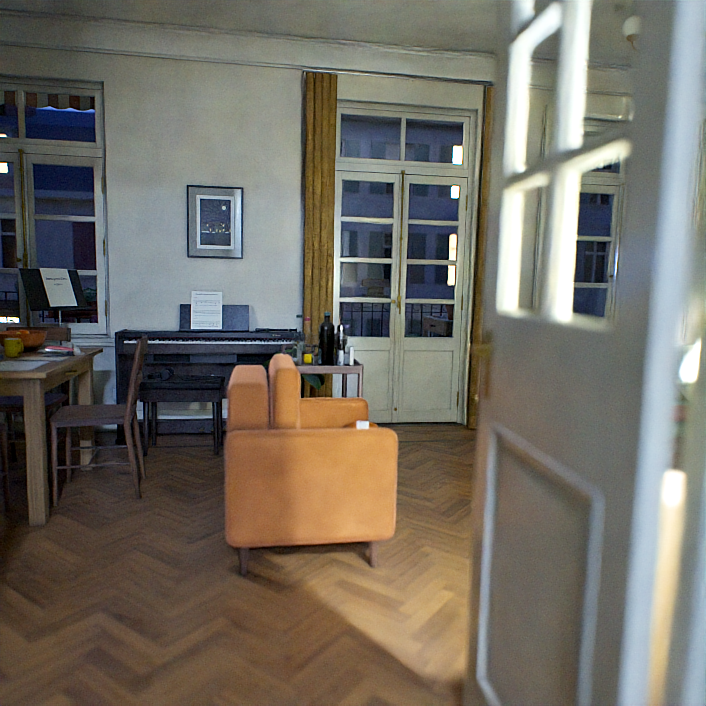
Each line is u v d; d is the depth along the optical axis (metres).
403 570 2.448
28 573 2.351
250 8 3.843
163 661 1.832
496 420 1.366
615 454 0.883
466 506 3.171
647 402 0.807
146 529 2.787
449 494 3.346
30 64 4.152
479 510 1.475
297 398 2.401
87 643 1.912
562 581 1.049
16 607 2.109
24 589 2.231
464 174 4.811
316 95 4.297
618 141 0.883
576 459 0.998
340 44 4.341
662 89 0.781
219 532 2.773
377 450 2.348
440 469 3.794
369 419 4.937
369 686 1.740
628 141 0.856
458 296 4.932
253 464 2.276
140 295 4.461
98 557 2.499
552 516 1.089
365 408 2.993
